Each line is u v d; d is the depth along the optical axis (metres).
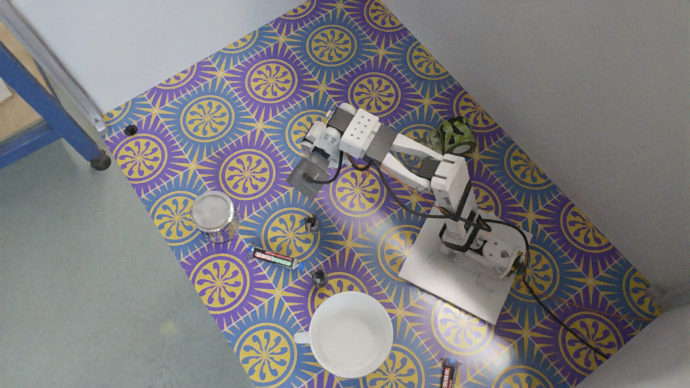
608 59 0.691
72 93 0.910
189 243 0.916
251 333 0.858
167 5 0.907
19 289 1.620
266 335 0.857
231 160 0.975
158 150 0.985
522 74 0.854
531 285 0.883
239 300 0.878
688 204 0.716
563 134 0.852
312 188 0.735
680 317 0.757
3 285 1.625
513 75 0.875
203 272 0.897
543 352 0.843
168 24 0.940
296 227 0.925
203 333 1.565
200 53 1.043
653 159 0.722
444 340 0.851
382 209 0.936
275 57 1.060
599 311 0.866
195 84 1.038
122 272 1.636
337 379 0.831
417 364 0.838
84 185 1.747
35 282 1.627
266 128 1.000
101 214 1.709
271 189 0.953
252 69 1.050
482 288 0.872
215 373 1.522
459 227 0.745
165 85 1.038
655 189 0.751
